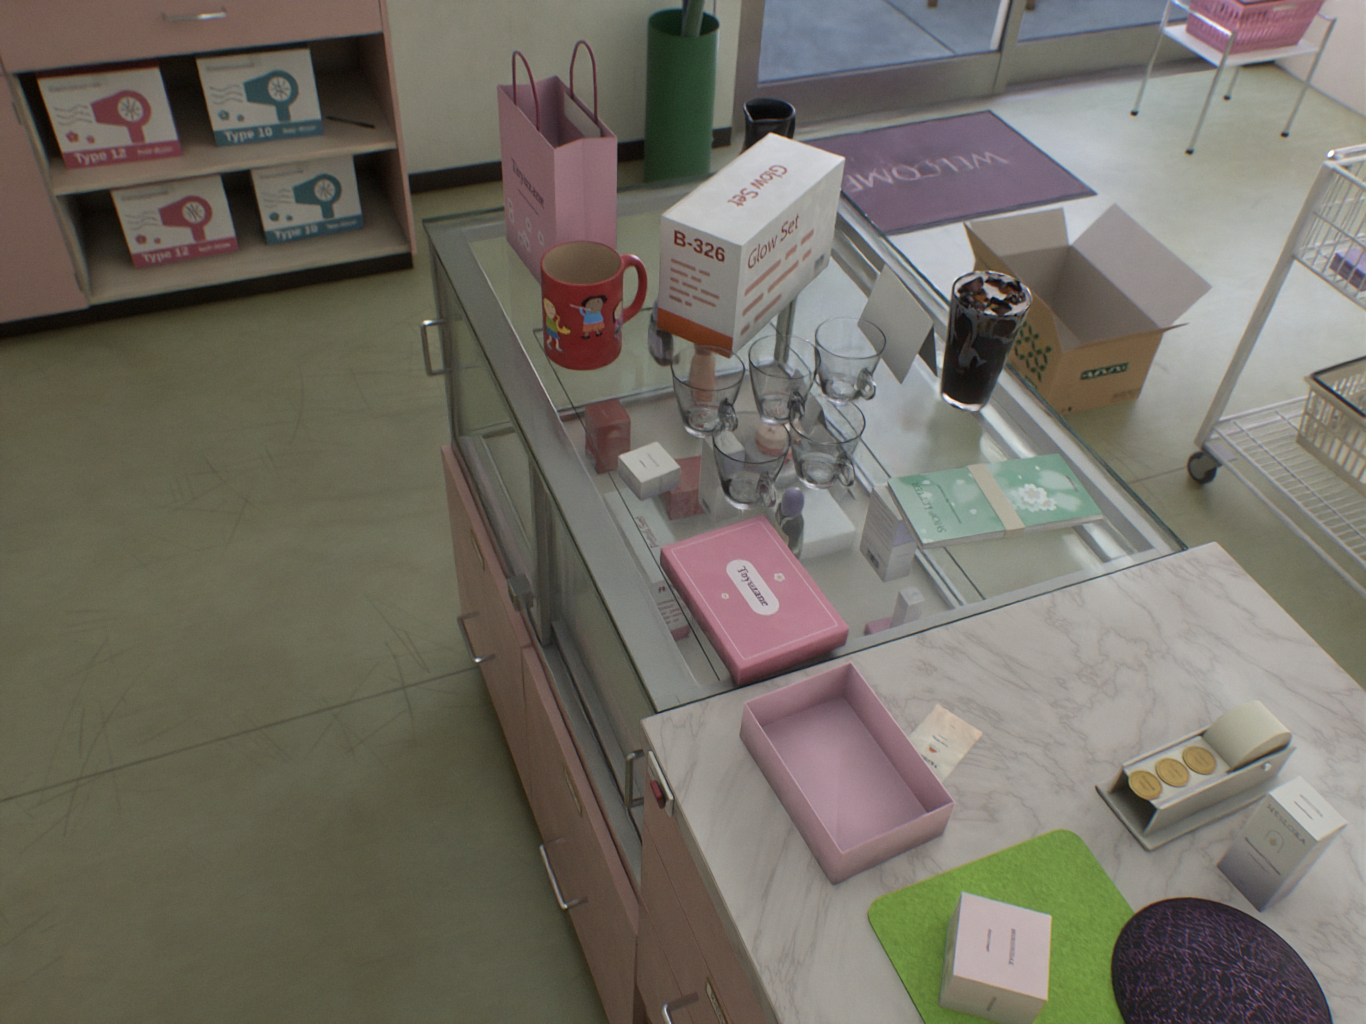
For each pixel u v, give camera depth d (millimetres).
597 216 1450
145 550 2416
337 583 2379
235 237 3012
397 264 3168
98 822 1976
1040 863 978
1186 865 988
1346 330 3214
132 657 2222
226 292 3031
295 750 2095
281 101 2805
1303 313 3263
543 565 1500
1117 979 904
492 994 1804
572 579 1712
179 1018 1754
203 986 1790
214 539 2448
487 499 1781
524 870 1953
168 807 2002
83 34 2458
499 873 1947
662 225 1390
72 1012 1753
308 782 2050
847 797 1016
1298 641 1173
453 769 2084
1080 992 901
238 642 2260
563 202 1412
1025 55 4129
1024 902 952
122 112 2675
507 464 1880
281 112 2823
